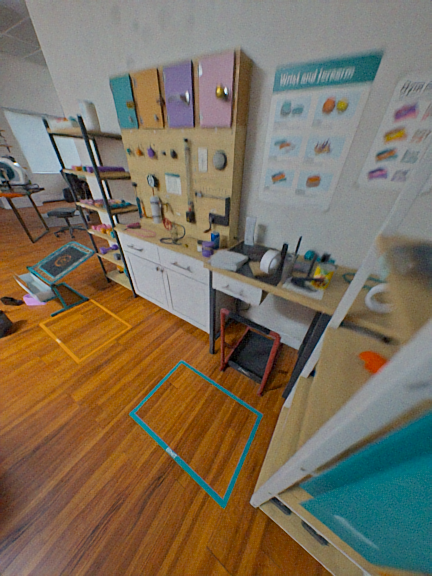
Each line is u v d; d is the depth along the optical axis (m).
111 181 1.872
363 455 0.226
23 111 4.677
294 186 1.030
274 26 0.789
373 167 0.830
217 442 1.046
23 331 1.603
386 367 0.205
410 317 0.210
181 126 1.065
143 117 1.168
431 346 0.153
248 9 0.805
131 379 1.313
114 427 1.077
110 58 1.250
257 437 1.076
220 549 0.759
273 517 0.772
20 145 4.850
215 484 0.910
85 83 1.460
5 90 4.334
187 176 1.221
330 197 0.968
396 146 0.765
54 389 1.229
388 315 0.727
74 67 1.442
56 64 1.524
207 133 1.021
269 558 0.748
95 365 1.384
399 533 0.208
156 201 1.414
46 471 0.915
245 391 1.288
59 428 1.059
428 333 0.162
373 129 0.779
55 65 1.535
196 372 1.382
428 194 0.785
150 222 1.651
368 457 0.223
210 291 1.135
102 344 1.539
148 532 0.783
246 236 1.235
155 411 1.156
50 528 0.778
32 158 5.102
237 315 0.962
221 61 0.826
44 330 1.625
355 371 0.551
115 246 2.096
